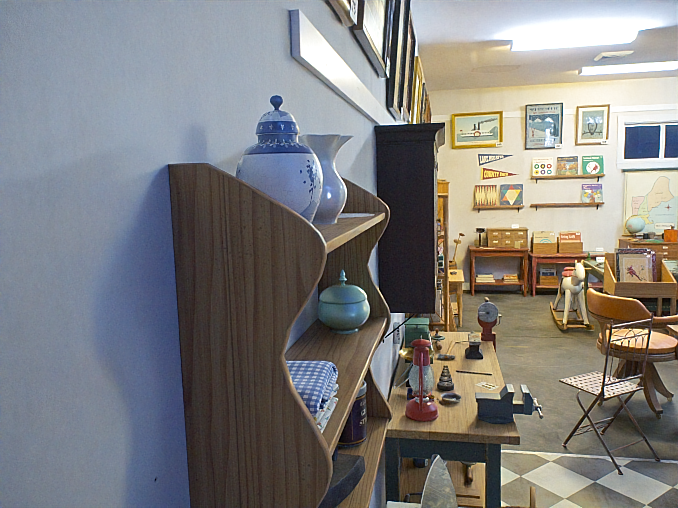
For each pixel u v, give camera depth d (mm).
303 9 1133
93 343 454
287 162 644
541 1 4580
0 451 359
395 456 2360
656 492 3195
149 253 540
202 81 659
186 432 610
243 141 793
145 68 534
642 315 4011
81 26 440
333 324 1085
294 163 647
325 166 882
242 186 562
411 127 2230
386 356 2691
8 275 366
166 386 572
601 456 3622
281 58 979
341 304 1077
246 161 657
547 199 8829
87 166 447
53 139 408
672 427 4011
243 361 587
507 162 8873
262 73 877
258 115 857
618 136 8501
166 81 574
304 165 654
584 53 6550
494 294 8828
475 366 3068
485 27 5315
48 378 402
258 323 578
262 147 653
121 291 493
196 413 605
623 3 4693
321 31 1298
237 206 566
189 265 585
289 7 1031
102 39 467
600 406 4412
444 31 5418
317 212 879
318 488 589
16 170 373
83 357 441
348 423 1113
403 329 3779
